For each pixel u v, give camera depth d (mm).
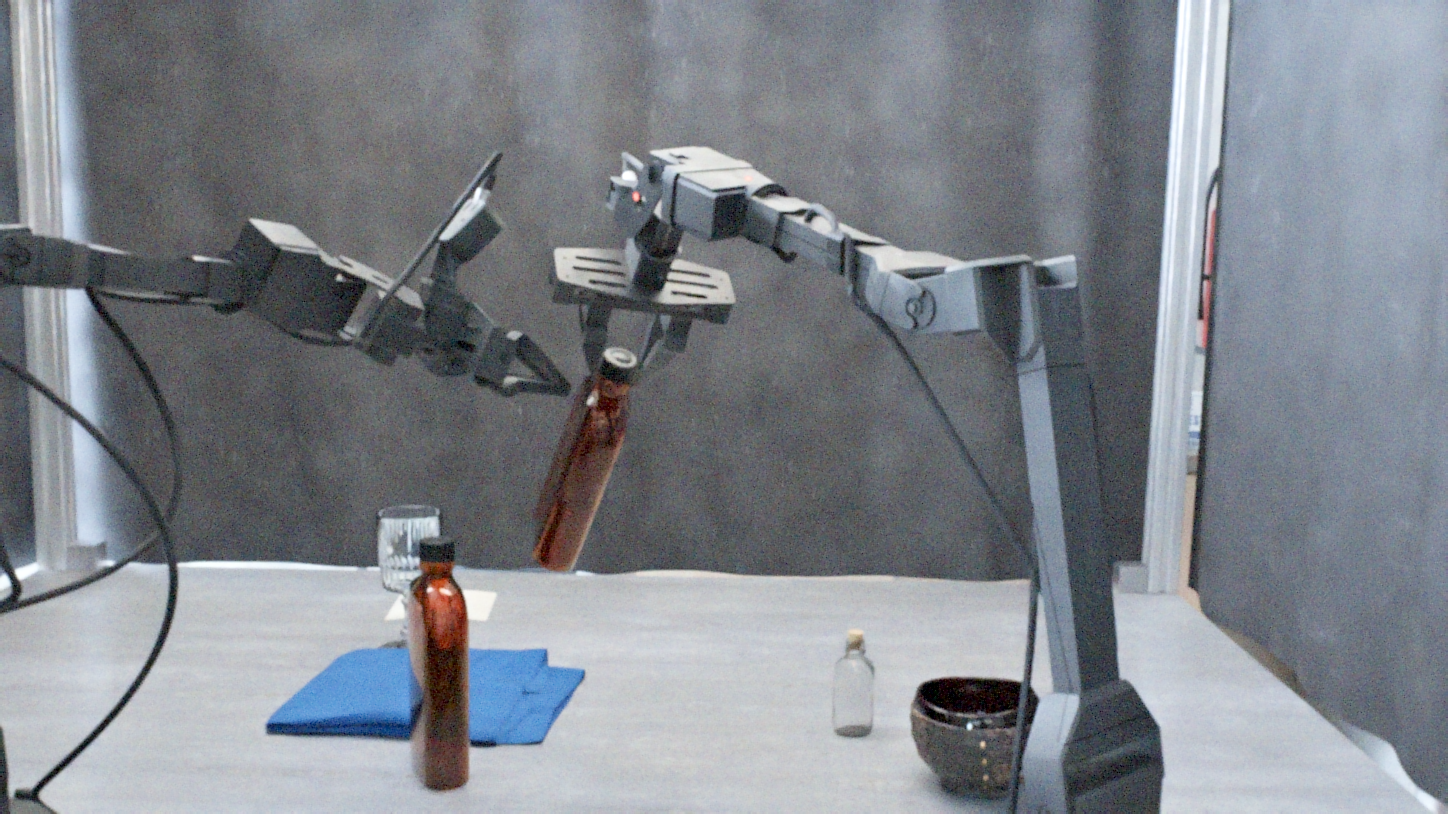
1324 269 1503
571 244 1875
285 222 1875
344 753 1285
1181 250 1827
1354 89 1423
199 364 1909
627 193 1170
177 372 1905
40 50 1788
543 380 1202
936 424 1912
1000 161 1864
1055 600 821
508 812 1168
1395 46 1350
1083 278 1879
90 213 1866
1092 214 1867
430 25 1842
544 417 1924
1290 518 1595
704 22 1839
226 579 1864
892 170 1870
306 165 1860
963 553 1934
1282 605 1615
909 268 877
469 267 1883
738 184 1003
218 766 1248
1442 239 1247
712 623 1716
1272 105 1649
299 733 1331
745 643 1639
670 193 1021
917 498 1933
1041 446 820
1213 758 1319
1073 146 1857
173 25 1843
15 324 1858
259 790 1200
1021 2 1837
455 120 1857
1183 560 2191
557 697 1426
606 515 1920
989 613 1785
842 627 1711
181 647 1577
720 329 1898
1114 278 1890
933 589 1894
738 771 1265
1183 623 1759
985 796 1214
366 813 1160
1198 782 1261
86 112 1847
